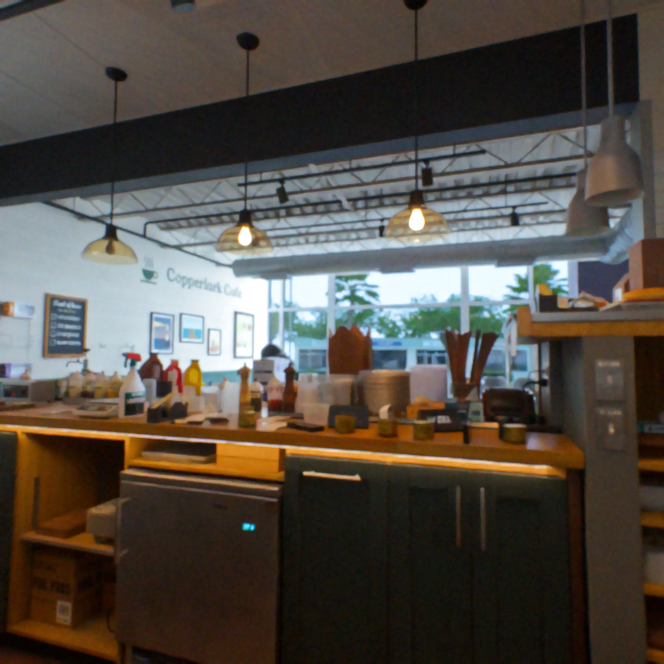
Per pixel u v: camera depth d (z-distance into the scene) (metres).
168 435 1.741
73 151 3.322
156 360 2.727
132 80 2.724
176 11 1.531
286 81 2.719
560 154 3.623
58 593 2.032
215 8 2.153
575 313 1.307
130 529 1.772
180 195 4.644
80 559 2.038
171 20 2.234
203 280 6.529
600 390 1.270
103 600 2.129
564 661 1.292
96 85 2.778
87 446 2.405
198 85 2.766
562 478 1.322
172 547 1.704
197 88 2.797
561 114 2.264
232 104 2.894
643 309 1.277
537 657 1.322
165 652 1.686
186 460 1.811
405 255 5.182
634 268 1.858
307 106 2.717
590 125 3.081
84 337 4.580
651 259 1.771
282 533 1.634
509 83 2.343
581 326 1.304
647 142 2.121
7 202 3.620
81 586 2.038
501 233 5.932
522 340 1.647
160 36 2.349
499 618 1.361
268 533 1.580
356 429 1.664
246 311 7.674
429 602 1.429
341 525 1.537
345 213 4.964
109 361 4.897
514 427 1.383
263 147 2.800
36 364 4.114
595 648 1.243
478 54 2.404
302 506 1.587
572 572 1.297
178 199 4.665
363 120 2.594
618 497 1.246
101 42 2.400
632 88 2.158
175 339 5.927
